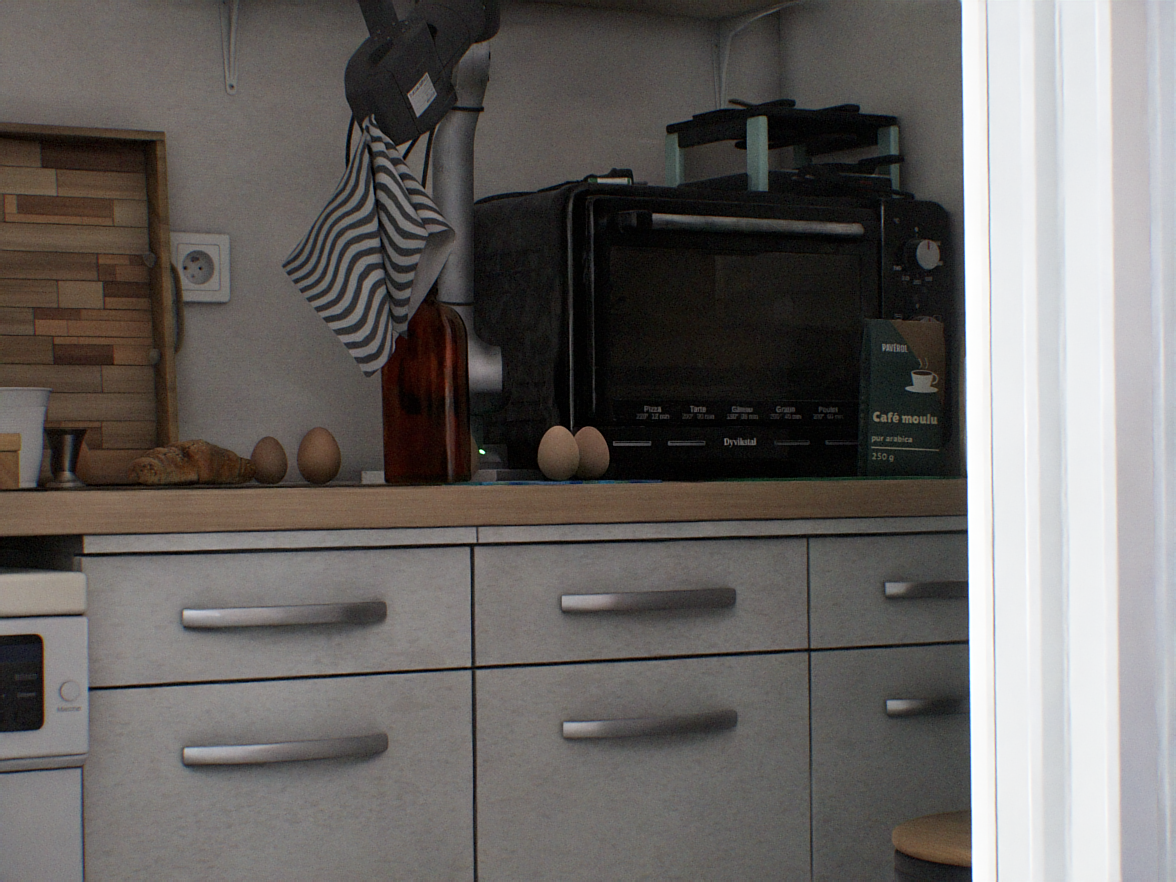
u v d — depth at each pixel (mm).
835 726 2830
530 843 2636
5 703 2321
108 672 2412
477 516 2593
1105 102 441
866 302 3153
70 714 2353
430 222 2444
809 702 2817
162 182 3058
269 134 3180
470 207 2943
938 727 2901
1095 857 442
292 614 2473
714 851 2748
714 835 2748
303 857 2509
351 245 2421
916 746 2885
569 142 3395
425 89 2498
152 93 3104
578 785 2665
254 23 3172
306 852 2510
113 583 2415
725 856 2755
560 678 2656
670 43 3476
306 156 3205
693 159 3492
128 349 3051
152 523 2419
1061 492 458
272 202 3181
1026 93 457
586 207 2965
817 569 2820
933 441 3063
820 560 2822
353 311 2405
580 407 2977
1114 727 440
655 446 2998
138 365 3059
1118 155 441
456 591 2597
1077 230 445
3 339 2976
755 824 2775
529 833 2635
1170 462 453
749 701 2773
